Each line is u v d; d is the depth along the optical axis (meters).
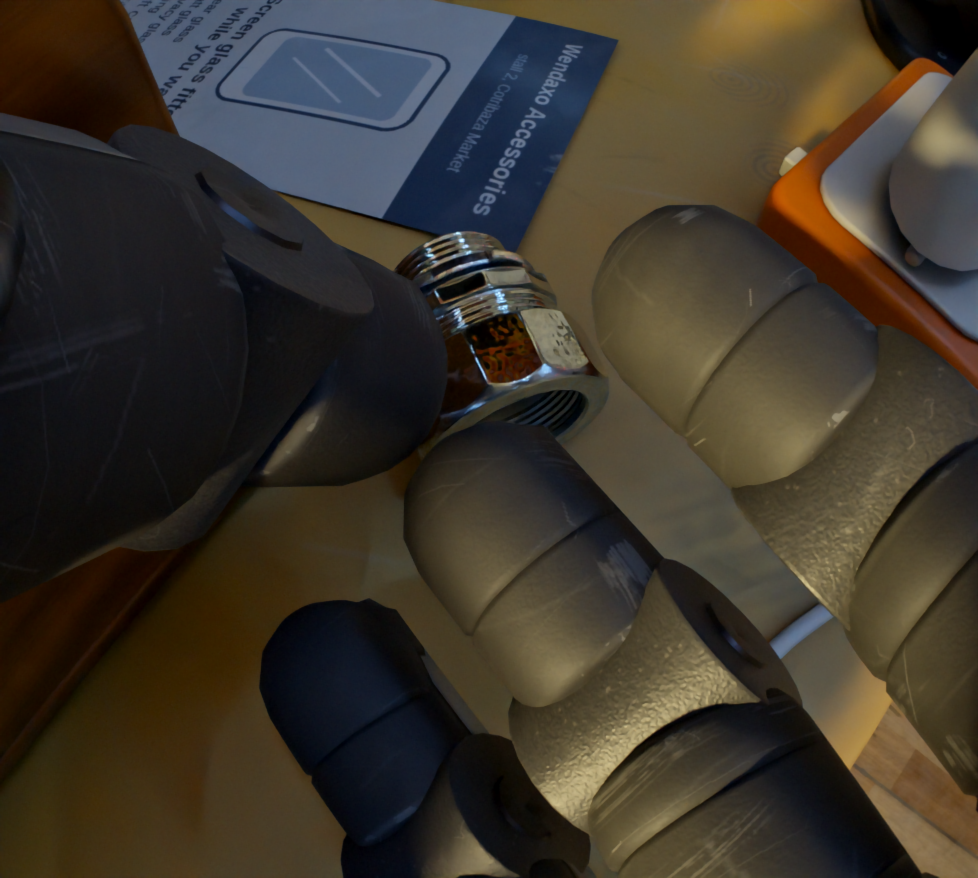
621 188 0.185
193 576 0.144
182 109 0.200
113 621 0.128
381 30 0.213
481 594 0.066
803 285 0.059
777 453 0.056
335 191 0.183
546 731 0.061
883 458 0.050
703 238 0.061
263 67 0.207
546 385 0.121
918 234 0.128
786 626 0.139
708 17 0.220
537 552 0.065
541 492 0.068
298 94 0.200
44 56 0.053
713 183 0.186
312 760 0.074
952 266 0.128
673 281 0.061
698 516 0.149
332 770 0.071
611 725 0.058
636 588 0.063
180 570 0.144
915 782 1.016
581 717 0.060
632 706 0.057
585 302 0.170
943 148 0.115
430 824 0.065
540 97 0.197
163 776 0.126
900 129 0.154
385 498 0.151
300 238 0.054
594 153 0.190
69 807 0.121
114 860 0.117
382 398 0.065
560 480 0.069
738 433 0.058
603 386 0.131
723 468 0.062
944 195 0.118
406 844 0.066
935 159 0.118
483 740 0.077
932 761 1.029
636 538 0.068
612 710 0.058
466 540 0.067
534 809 0.071
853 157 0.149
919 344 0.051
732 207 0.183
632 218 0.181
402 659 0.080
